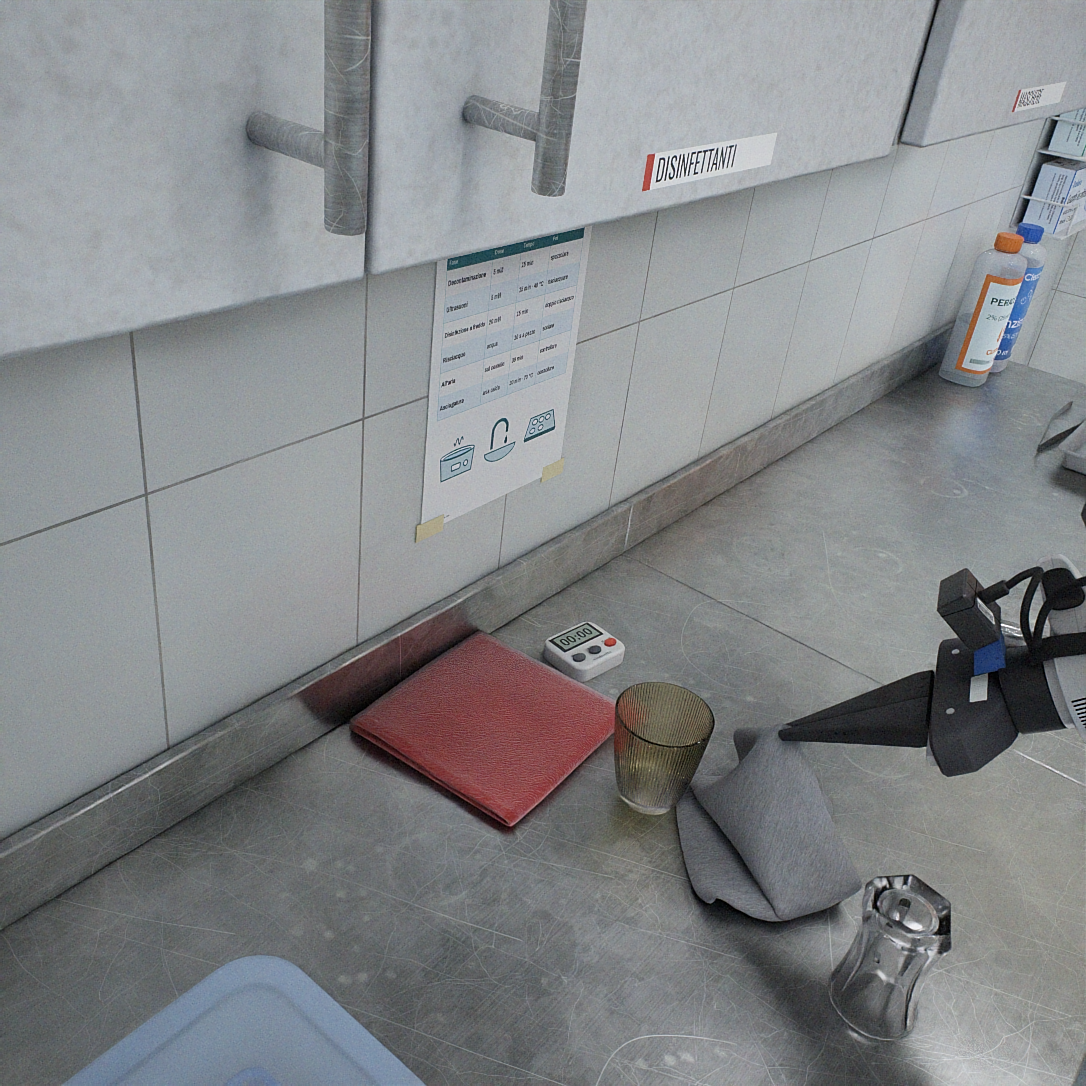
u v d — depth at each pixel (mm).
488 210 413
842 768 1033
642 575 1289
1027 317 2503
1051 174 2030
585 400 1142
